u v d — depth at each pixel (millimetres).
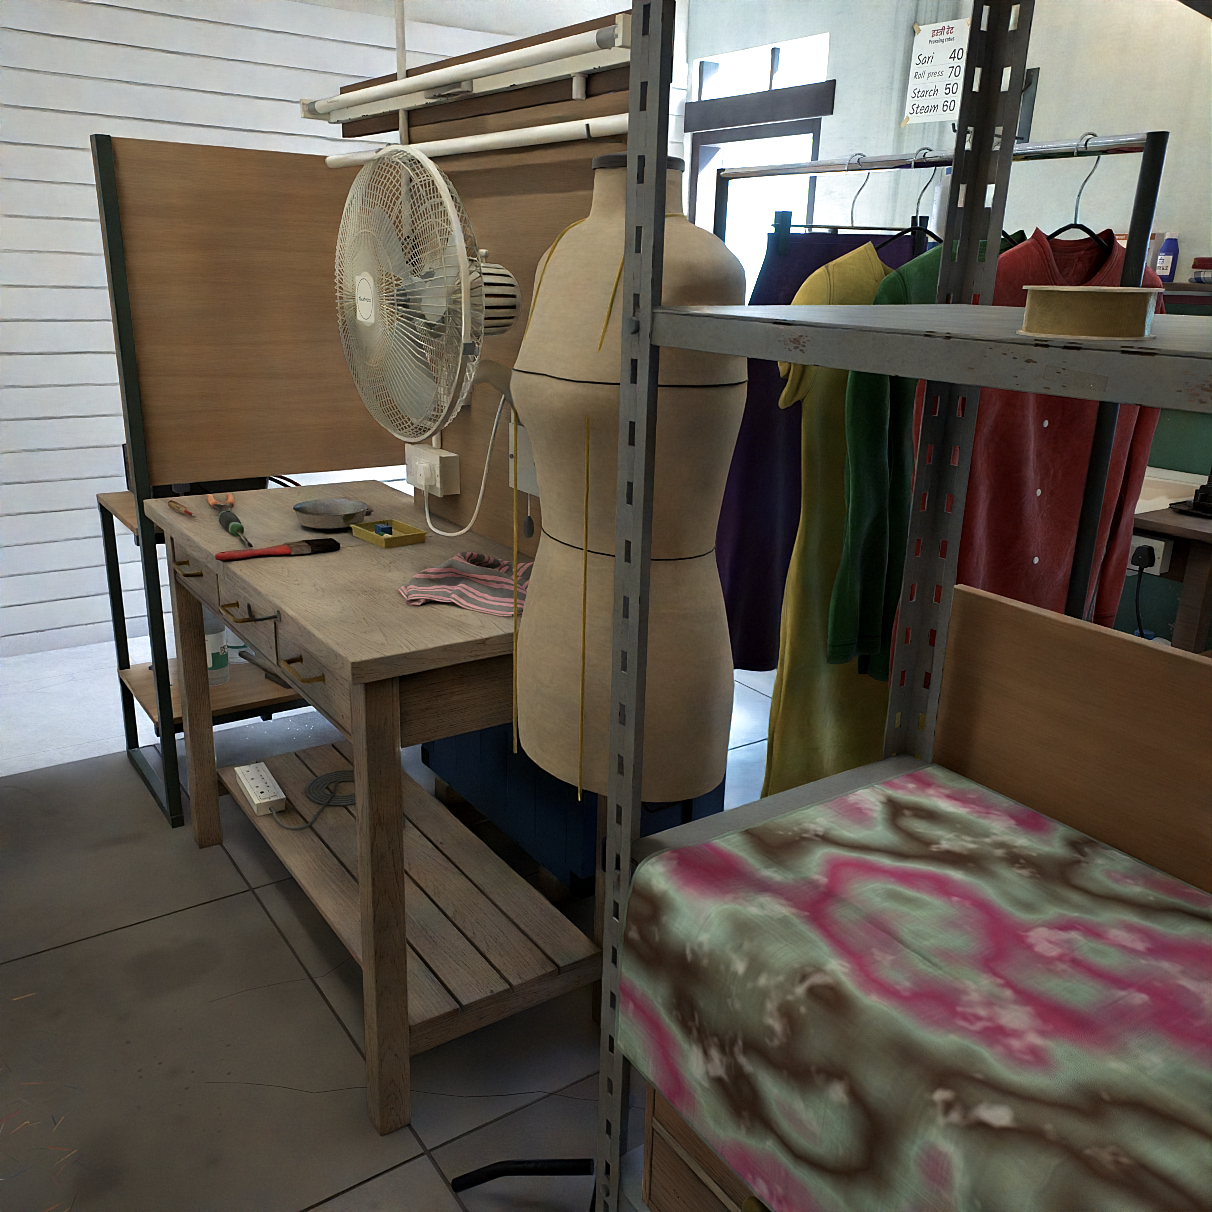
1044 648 1133
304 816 2477
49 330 3688
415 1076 1964
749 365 1694
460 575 1835
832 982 838
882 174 4025
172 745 2721
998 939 908
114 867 2595
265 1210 1692
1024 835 1074
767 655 1865
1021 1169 687
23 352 3674
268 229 2557
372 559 2046
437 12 4144
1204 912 957
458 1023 1876
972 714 1220
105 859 2627
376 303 1676
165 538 2480
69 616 3959
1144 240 1364
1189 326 748
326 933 2362
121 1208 1693
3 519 3760
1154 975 870
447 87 1982
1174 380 534
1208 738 1008
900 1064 765
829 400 1639
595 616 1281
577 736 1320
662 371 1164
